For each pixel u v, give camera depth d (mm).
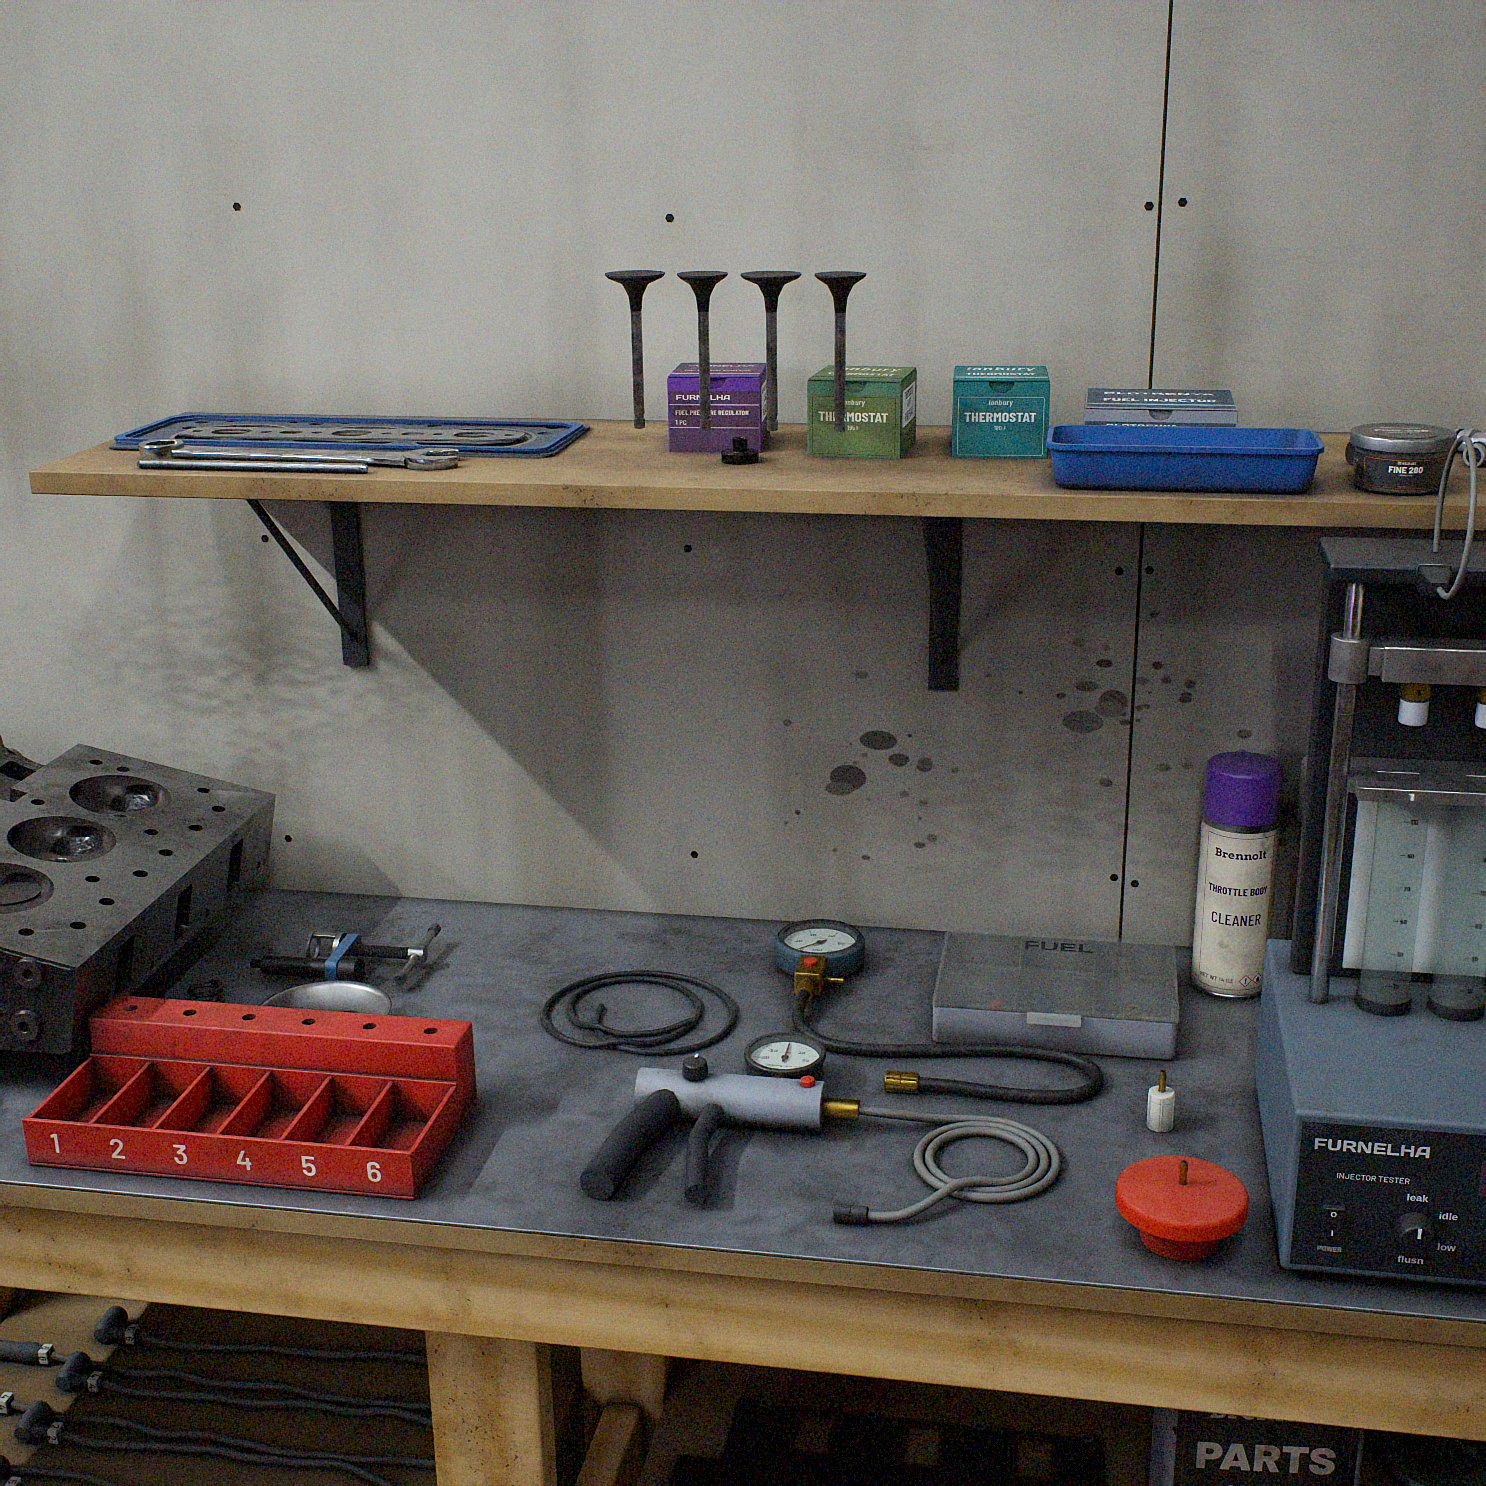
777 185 1647
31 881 1647
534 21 1639
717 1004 1703
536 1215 1394
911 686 1770
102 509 1860
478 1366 1496
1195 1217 1303
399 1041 1499
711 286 1451
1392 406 1614
